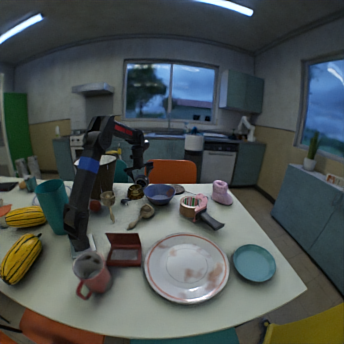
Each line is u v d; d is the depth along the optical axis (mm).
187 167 1015
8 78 1333
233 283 293
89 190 372
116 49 1832
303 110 1387
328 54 739
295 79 1332
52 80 1801
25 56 1297
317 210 932
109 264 319
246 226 521
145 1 963
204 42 1937
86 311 181
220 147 2099
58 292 197
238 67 2177
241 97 2085
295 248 1081
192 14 1238
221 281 290
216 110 2476
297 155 1501
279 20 931
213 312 220
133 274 312
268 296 235
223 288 281
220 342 254
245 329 481
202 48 1997
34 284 182
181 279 306
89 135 383
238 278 306
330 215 778
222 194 684
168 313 219
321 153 1178
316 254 823
